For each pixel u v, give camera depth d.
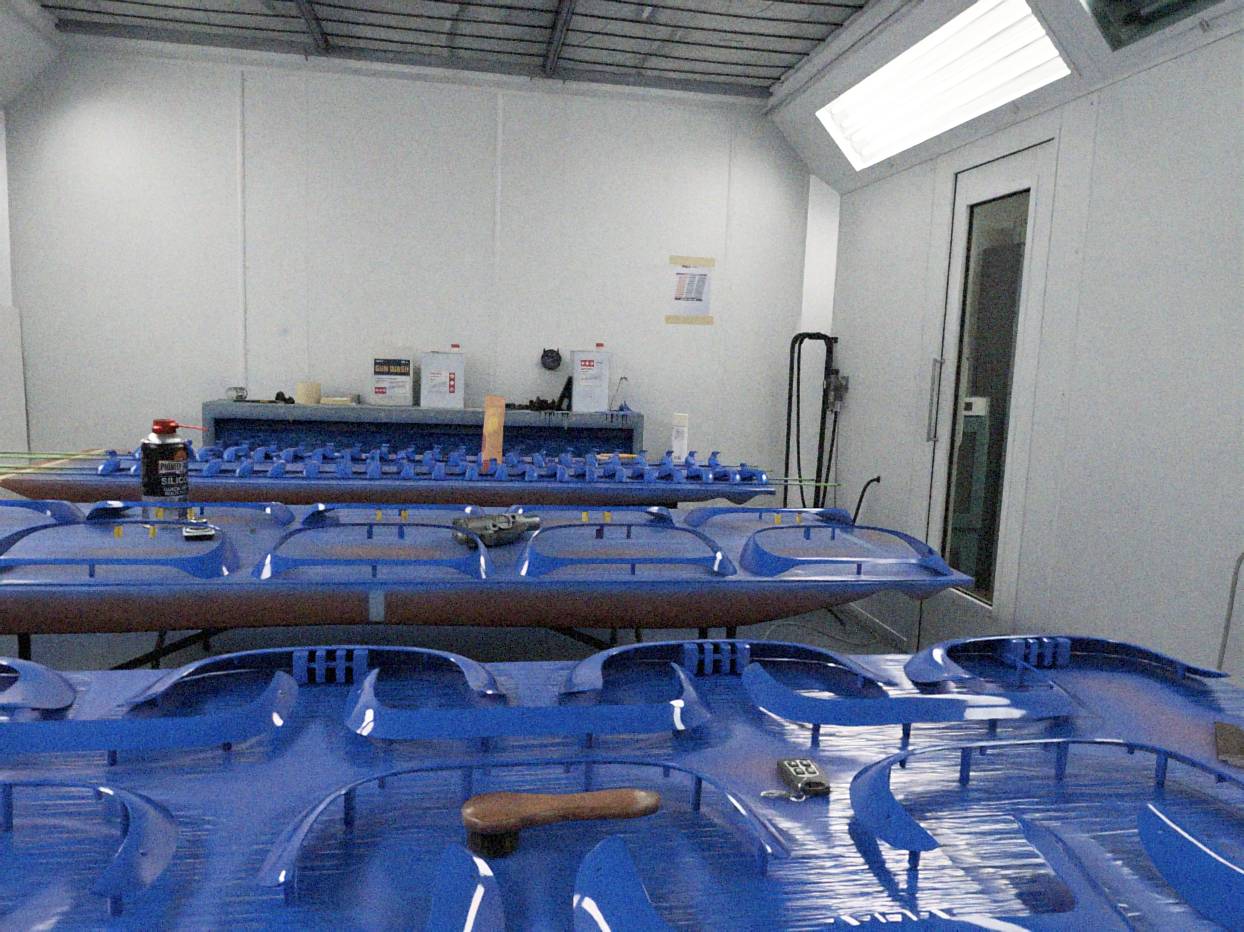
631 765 0.926
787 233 4.580
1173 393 2.347
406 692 1.098
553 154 4.331
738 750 0.970
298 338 4.233
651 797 0.785
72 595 1.521
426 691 1.103
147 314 4.107
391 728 0.924
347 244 4.219
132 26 3.762
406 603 1.619
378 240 4.241
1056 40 2.643
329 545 1.886
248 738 0.953
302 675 1.097
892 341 3.901
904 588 1.791
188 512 1.964
